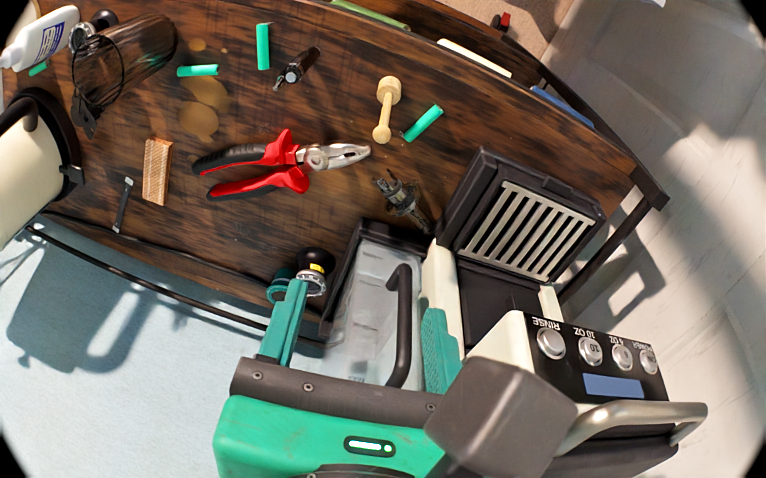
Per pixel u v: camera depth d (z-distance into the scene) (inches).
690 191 17.31
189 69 12.05
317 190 16.21
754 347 10.57
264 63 12.19
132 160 15.30
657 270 18.72
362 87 13.16
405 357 10.50
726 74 14.63
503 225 14.48
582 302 25.28
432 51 12.12
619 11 26.81
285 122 14.16
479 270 15.72
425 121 13.52
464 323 13.54
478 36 24.84
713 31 15.38
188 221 17.66
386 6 23.79
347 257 16.60
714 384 12.29
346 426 5.18
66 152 13.96
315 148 13.79
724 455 9.77
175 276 21.98
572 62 33.89
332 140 13.95
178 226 17.91
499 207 13.94
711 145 16.29
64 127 13.14
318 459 4.57
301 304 8.18
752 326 11.06
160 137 14.54
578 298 25.68
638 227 21.52
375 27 11.64
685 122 18.72
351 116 13.94
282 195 16.45
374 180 15.77
